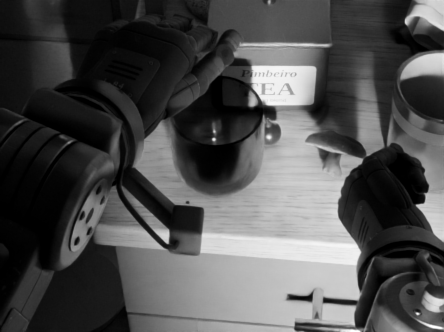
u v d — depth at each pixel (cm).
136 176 59.7
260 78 92.5
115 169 58.1
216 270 96.1
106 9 127.9
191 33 67.4
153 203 58.8
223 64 68.1
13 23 131.5
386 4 104.9
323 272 94.6
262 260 94.0
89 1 127.2
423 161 87.5
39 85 140.3
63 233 51.7
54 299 153.2
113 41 65.4
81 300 153.1
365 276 70.0
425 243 68.6
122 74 62.7
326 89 98.0
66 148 53.3
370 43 101.6
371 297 67.0
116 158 57.8
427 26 91.7
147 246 90.4
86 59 65.2
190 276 97.4
